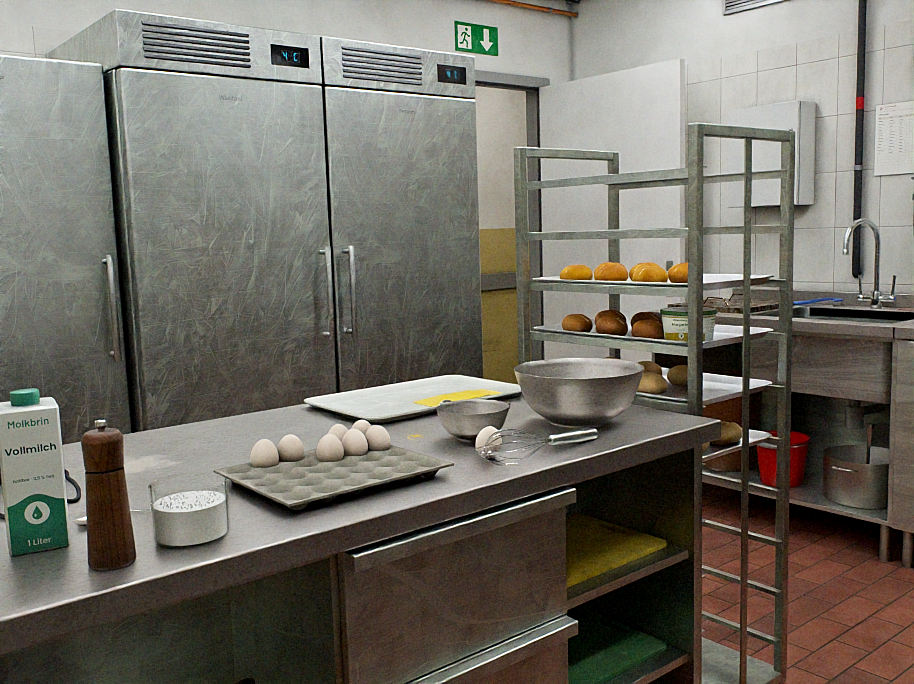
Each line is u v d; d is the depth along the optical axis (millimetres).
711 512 3905
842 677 2465
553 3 4932
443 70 3464
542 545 1463
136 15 2697
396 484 1364
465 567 1357
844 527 3661
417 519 1264
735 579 2262
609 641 1854
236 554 1087
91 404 2813
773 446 3631
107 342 2831
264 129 2993
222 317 2948
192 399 2903
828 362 3407
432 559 1313
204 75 2849
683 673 1832
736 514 3867
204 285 2899
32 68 2628
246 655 1479
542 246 4988
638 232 1988
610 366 1849
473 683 1387
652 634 1887
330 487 1302
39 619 943
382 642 1265
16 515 1096
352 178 3231
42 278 2691
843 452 3644
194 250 2868
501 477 1383
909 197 3688
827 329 3296
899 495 3171
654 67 4266
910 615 2835
